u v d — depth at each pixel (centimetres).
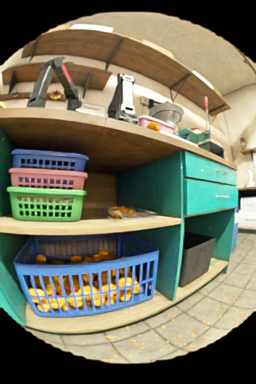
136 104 126.4
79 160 41.1
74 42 74.2
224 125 234.3
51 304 32.4
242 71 128.3
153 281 50.6
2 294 16.7
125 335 33.6
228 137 236.1
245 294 40.8
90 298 39.3
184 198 50.6
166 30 98.5
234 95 205.1
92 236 78.7
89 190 98.9
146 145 48.3
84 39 73.1
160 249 59.0
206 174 57.1
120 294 48.7
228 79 174.4
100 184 103.1
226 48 87.7
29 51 58.1
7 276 25.5
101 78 92.8
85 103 100.3
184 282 57.3
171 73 127.1
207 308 44.1
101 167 84.9
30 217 33.5
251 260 78.6
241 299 38.4
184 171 51.2
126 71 124.7
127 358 16.9
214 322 30.8
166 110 98.7
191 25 63.0
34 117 26.1
